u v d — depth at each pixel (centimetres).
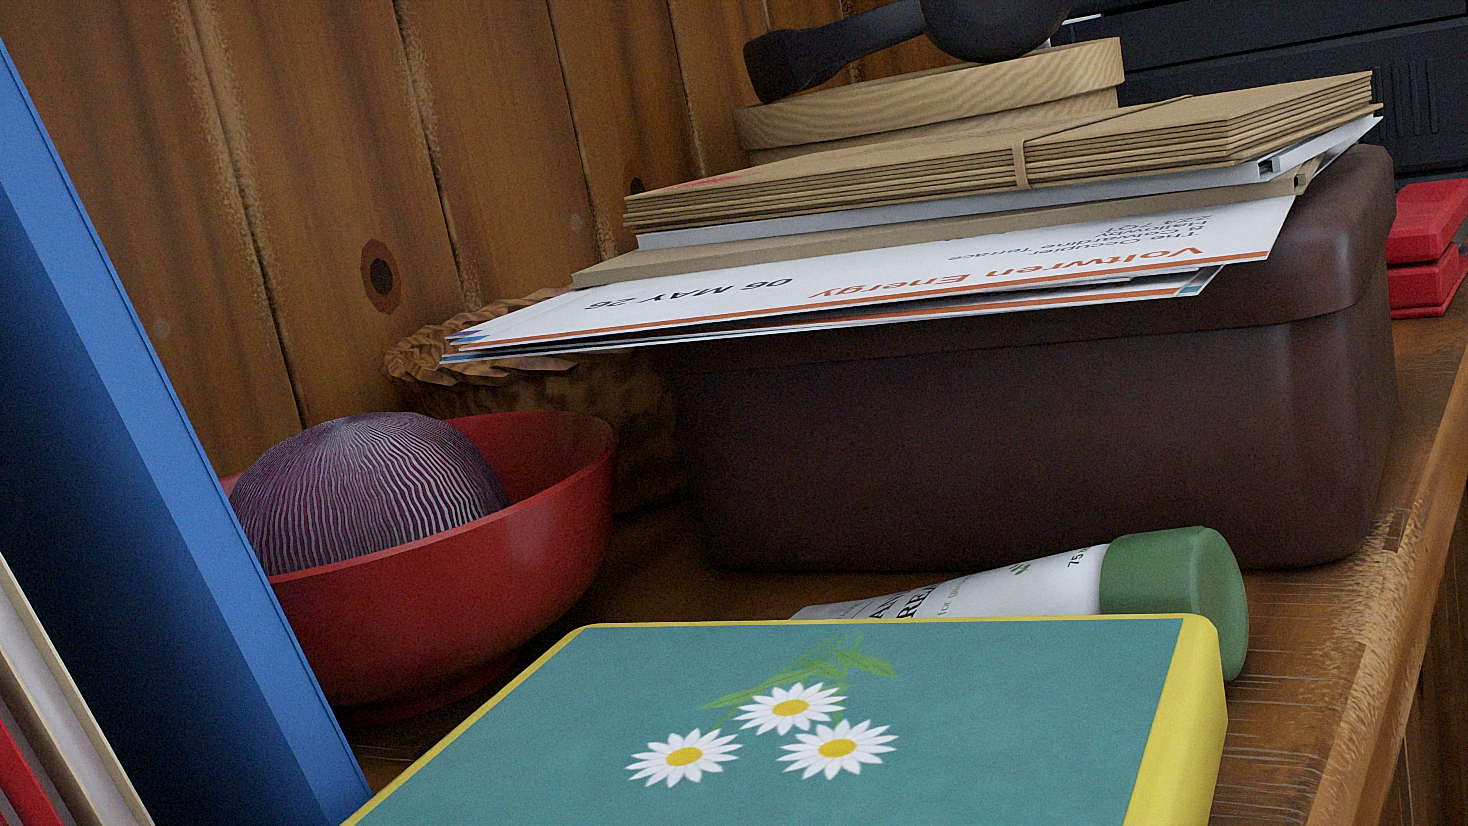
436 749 28.9
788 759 25.5
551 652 32.9
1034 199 40.8
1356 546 38.9
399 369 55.5
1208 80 86.2
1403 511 41.6
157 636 27.5
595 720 28.7
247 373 57.7
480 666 39.9
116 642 28.3
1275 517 38.3
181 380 55.1
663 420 54.7
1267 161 38.8
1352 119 42.4
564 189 75.3
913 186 42.2
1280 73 84.1
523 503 37.6
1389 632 35.2
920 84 71.0
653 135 82.4
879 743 25.4
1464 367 54.9
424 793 27.0
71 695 23.8
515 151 72.1
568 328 38.8
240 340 57.5
